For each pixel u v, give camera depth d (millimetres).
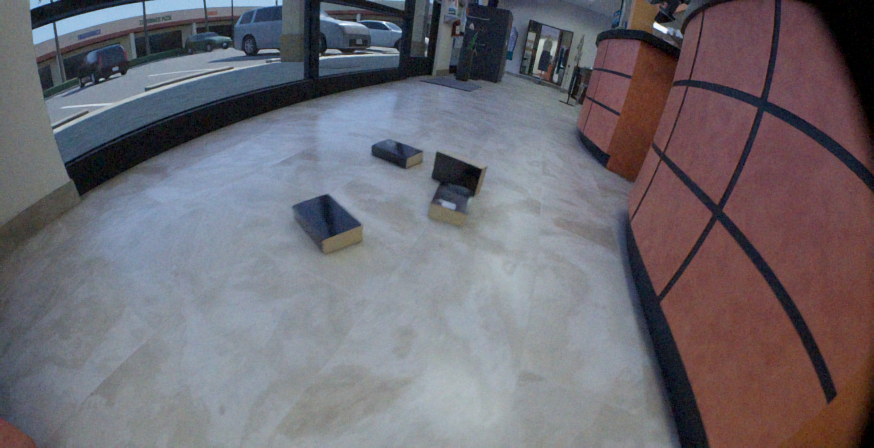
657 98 1069
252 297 593
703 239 385
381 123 1540
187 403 417
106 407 382
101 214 804
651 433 376
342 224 712
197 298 579
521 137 1666
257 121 1512
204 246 702
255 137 1303
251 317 556
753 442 158
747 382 211
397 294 623
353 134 1363
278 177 988
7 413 304
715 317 321
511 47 6466
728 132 289
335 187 948
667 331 490
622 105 1234
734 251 289
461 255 730
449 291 637
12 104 478
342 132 1380
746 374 218
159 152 1174
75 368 419
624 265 759
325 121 1518
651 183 667
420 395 462
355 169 1059
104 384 411
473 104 2307
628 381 467
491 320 583
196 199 869
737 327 261
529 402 450
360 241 742
